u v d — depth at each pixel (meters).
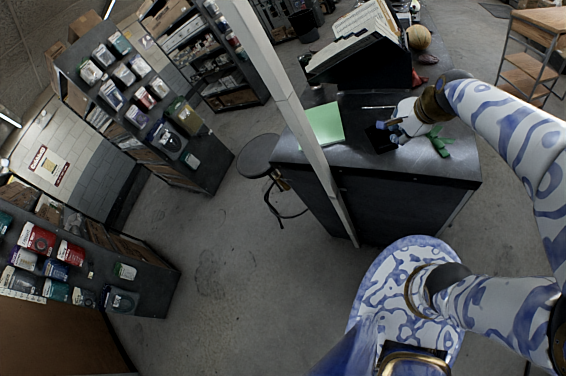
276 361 1.194
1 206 0.458
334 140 0.676
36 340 0.739
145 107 1.389
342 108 0.760
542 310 0.065
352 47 0.508
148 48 2.794
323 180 0.654
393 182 0.606
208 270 1.823
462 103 0.183
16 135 1.140
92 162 2.394
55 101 1.583
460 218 1.219
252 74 2.575
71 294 0.873
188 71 3.780
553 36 0.570
